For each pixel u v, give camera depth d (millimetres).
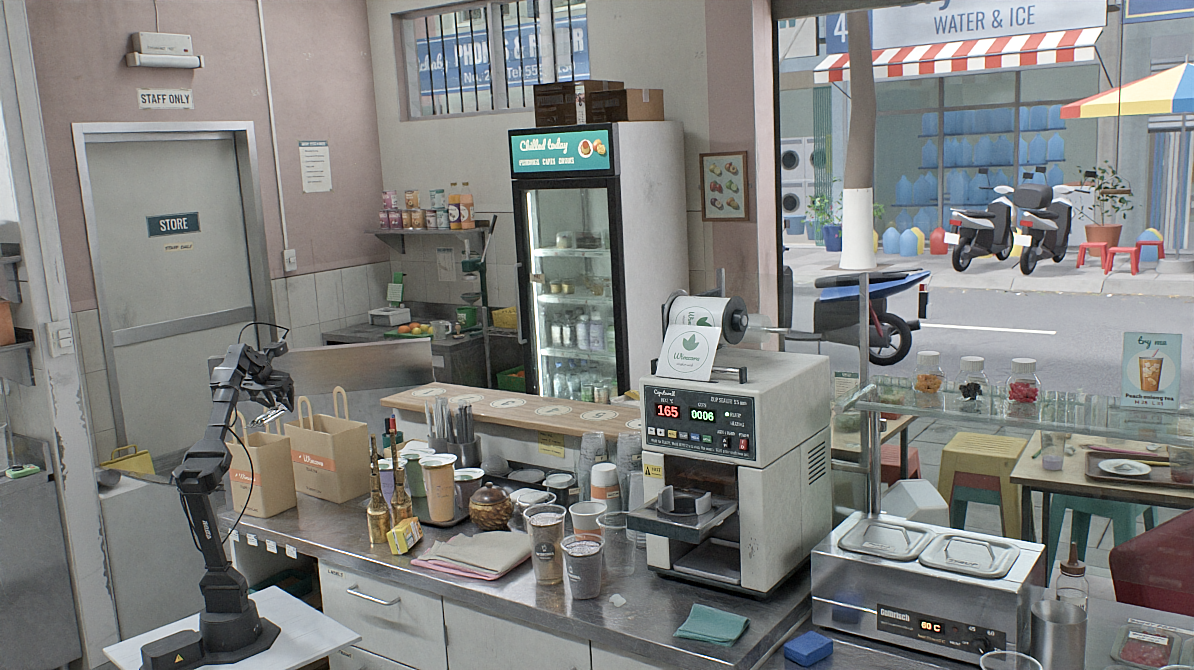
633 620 1980
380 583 2360
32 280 3276
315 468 2789
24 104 3212
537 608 2057
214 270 5403
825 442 2214
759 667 1879
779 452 2015
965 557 1900
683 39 4807
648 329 4692
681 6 4782
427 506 2680
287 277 5654
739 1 4605
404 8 5832
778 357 2212
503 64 5658
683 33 4802
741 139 4722
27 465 3372
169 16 4976
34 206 3260
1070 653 1755
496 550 2311
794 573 2155
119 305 4978
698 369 2044
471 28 5783
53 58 4530
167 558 3794
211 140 5342
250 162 5401
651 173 4633
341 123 5902
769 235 4865
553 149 4555
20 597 3324
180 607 3851
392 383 3516
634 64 4991
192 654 2185
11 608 3303
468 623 2203
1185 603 2384
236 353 2335
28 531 3333
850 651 1914
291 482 2727
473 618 2191
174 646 2173
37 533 3357
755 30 4614
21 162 3226
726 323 2051
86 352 4734
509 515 2485
